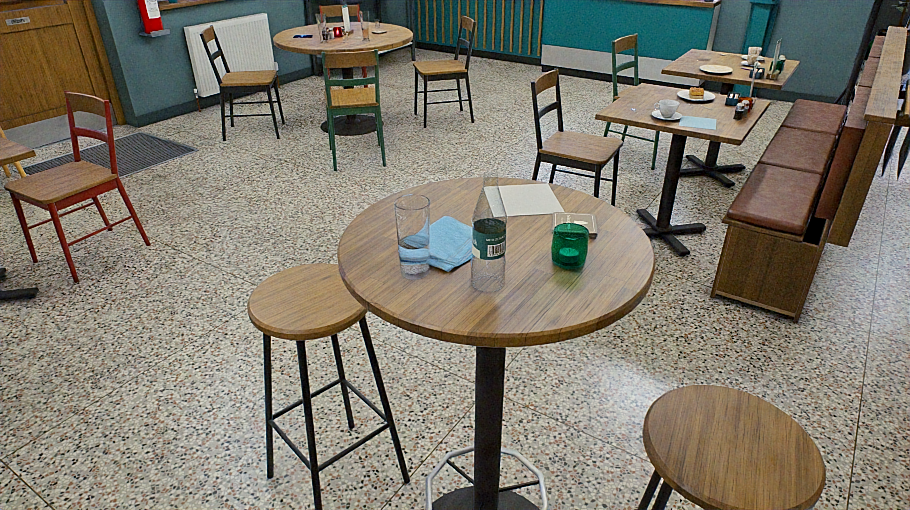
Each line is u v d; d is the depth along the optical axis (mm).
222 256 3345
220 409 2348
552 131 5075
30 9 4498
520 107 5651
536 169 3520
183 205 3900
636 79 4541
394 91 6136
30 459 2145
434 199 1456
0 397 2411
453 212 1396
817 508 1956
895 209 3793
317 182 4201
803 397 2386
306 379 1632
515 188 1504
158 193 4060
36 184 3064
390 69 6910
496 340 1012
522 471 2088
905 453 2145
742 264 2816
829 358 2585
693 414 1284
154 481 2061
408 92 6102
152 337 2734
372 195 4014
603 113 3077
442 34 7509
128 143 4873
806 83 5609
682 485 1136
